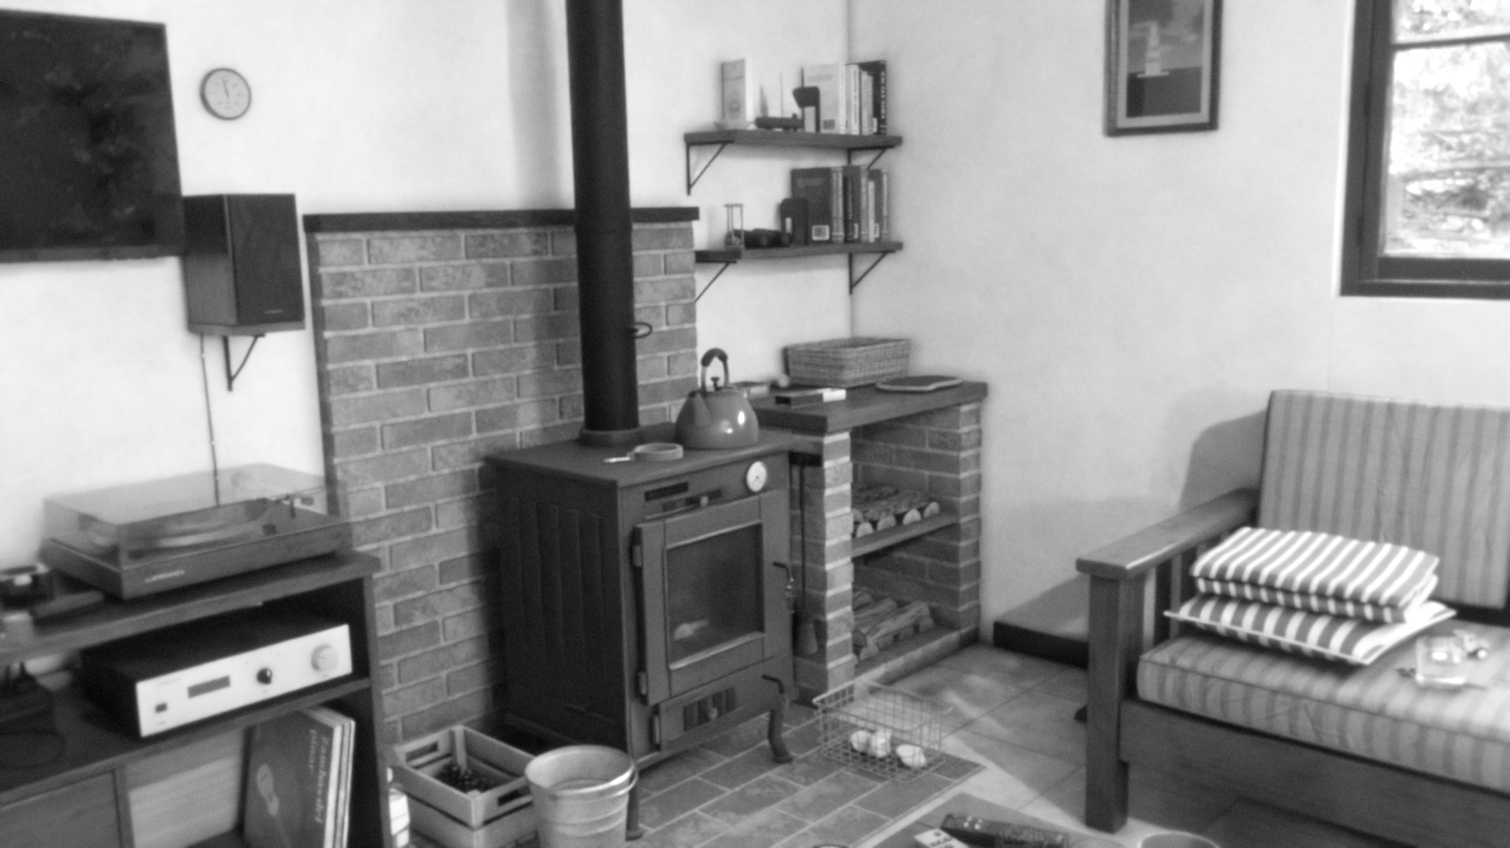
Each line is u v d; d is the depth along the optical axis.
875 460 4.014
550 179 3.197
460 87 2.979
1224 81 3.233
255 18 2.605
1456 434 2.769
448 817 2.723
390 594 2.906
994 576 3.910
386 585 2.896
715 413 2.894
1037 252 3.657
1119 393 3.546
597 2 2.807
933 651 3.791
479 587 3.088
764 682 3.009
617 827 2.569
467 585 3.062
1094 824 2.769
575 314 3.229
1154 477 3.510
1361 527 2.889
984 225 3.763
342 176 2.780
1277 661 2.549
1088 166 3.515
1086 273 3.563
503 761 2.917
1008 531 3.853
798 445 3.006
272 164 2.661
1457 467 2.763
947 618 3.910
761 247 3.558
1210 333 3.347
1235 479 3.356
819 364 3.784
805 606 3.384
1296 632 2.506
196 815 2.612
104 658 2.238
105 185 2.334
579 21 2.818
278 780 2.536
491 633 3.129
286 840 2.506
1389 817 2.353
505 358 3.081
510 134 3.095
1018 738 3.254
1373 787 2.365
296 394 2.749
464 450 3.018
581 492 2.708
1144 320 3.466
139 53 2.356
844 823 2.815
